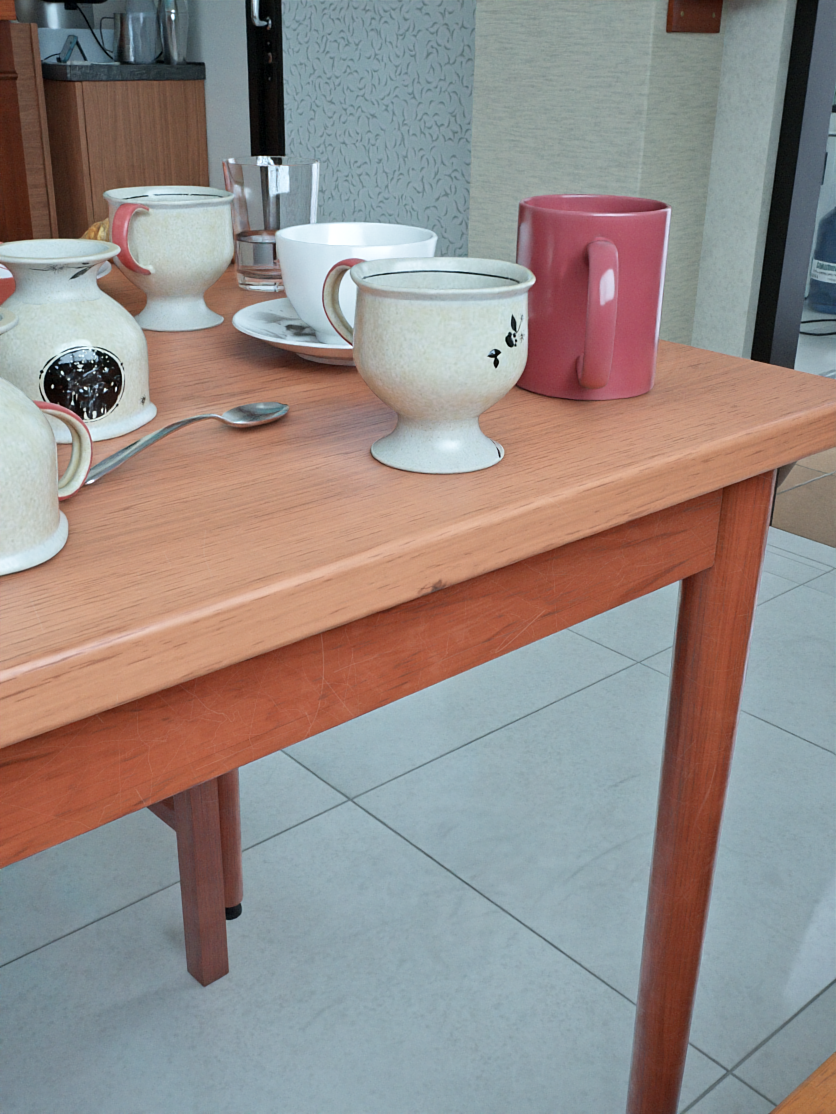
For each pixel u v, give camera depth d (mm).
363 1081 1159
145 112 3352
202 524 469
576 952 1328
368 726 1758
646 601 2167
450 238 2897
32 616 392
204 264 756
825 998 1270
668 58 2098
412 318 493
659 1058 855
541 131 2289
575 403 634
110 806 457
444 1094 1146
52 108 3329
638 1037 863
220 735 483
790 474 2823
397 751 1697
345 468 533
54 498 438
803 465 2886
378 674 534
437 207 2903
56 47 3440
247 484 512
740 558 695
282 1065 1176
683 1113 1132
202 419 556
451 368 499
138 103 3330
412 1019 1233
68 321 548
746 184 2223
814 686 1889
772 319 2287
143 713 454
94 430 561
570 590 610
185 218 740
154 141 3396
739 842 1516
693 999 844
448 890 1422
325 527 468
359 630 517
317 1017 1234
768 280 2272
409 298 490
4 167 3164
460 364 499
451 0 2701
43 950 1318
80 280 555
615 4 2092
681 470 564
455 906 1396
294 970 1296
